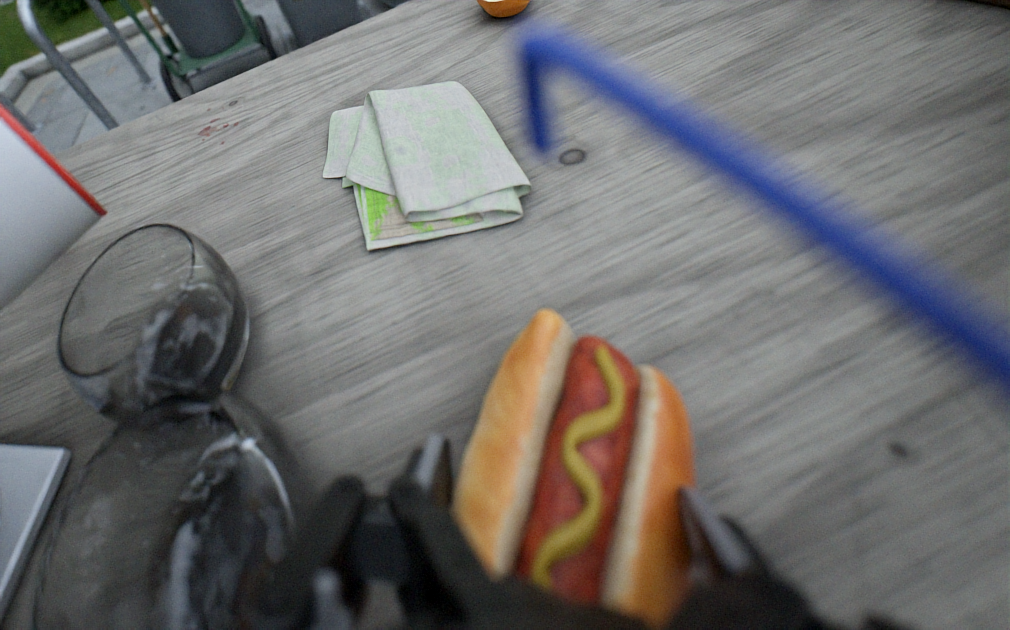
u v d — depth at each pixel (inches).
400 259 10.13
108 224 14.61
